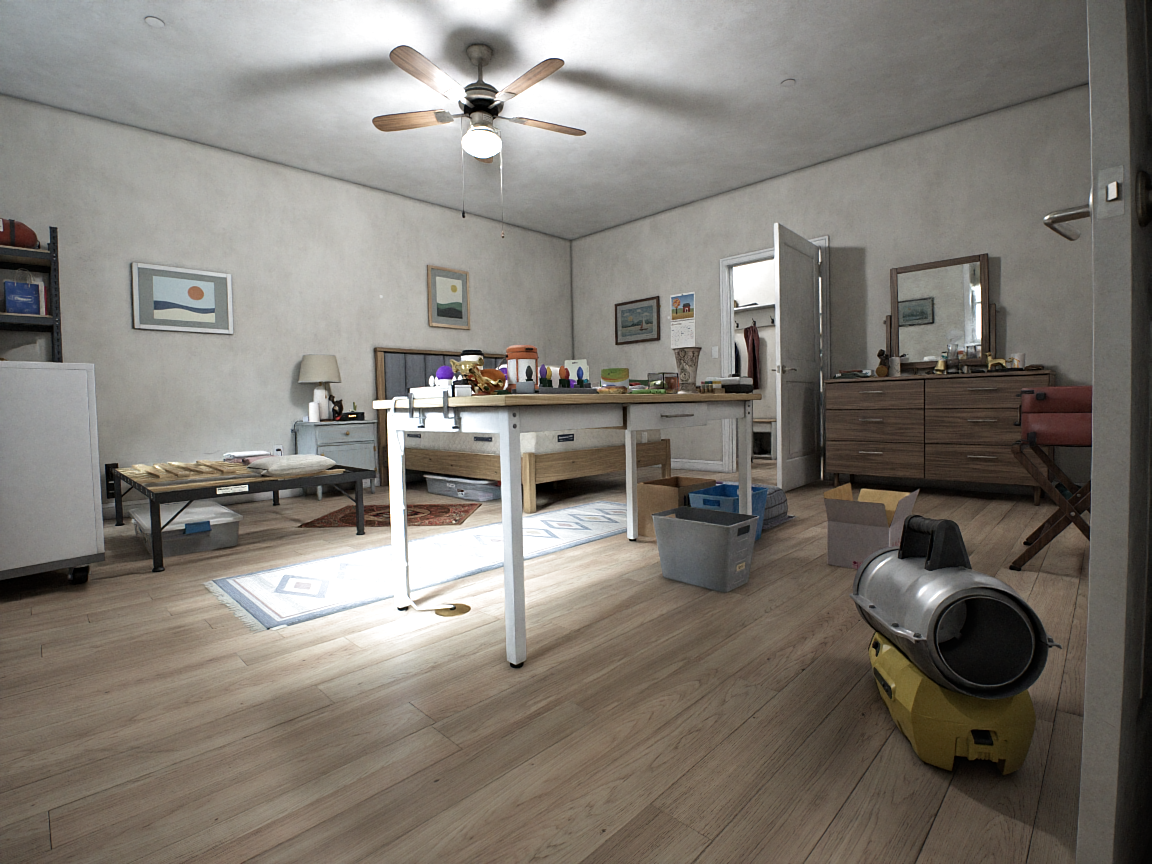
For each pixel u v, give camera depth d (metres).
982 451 3.619
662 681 1.412
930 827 0.893
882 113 3.900
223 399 4.232
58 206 3.524
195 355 4.096
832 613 1.828
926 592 1.042
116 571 2.481
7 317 3.040
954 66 3.330
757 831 0.901
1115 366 0.621
